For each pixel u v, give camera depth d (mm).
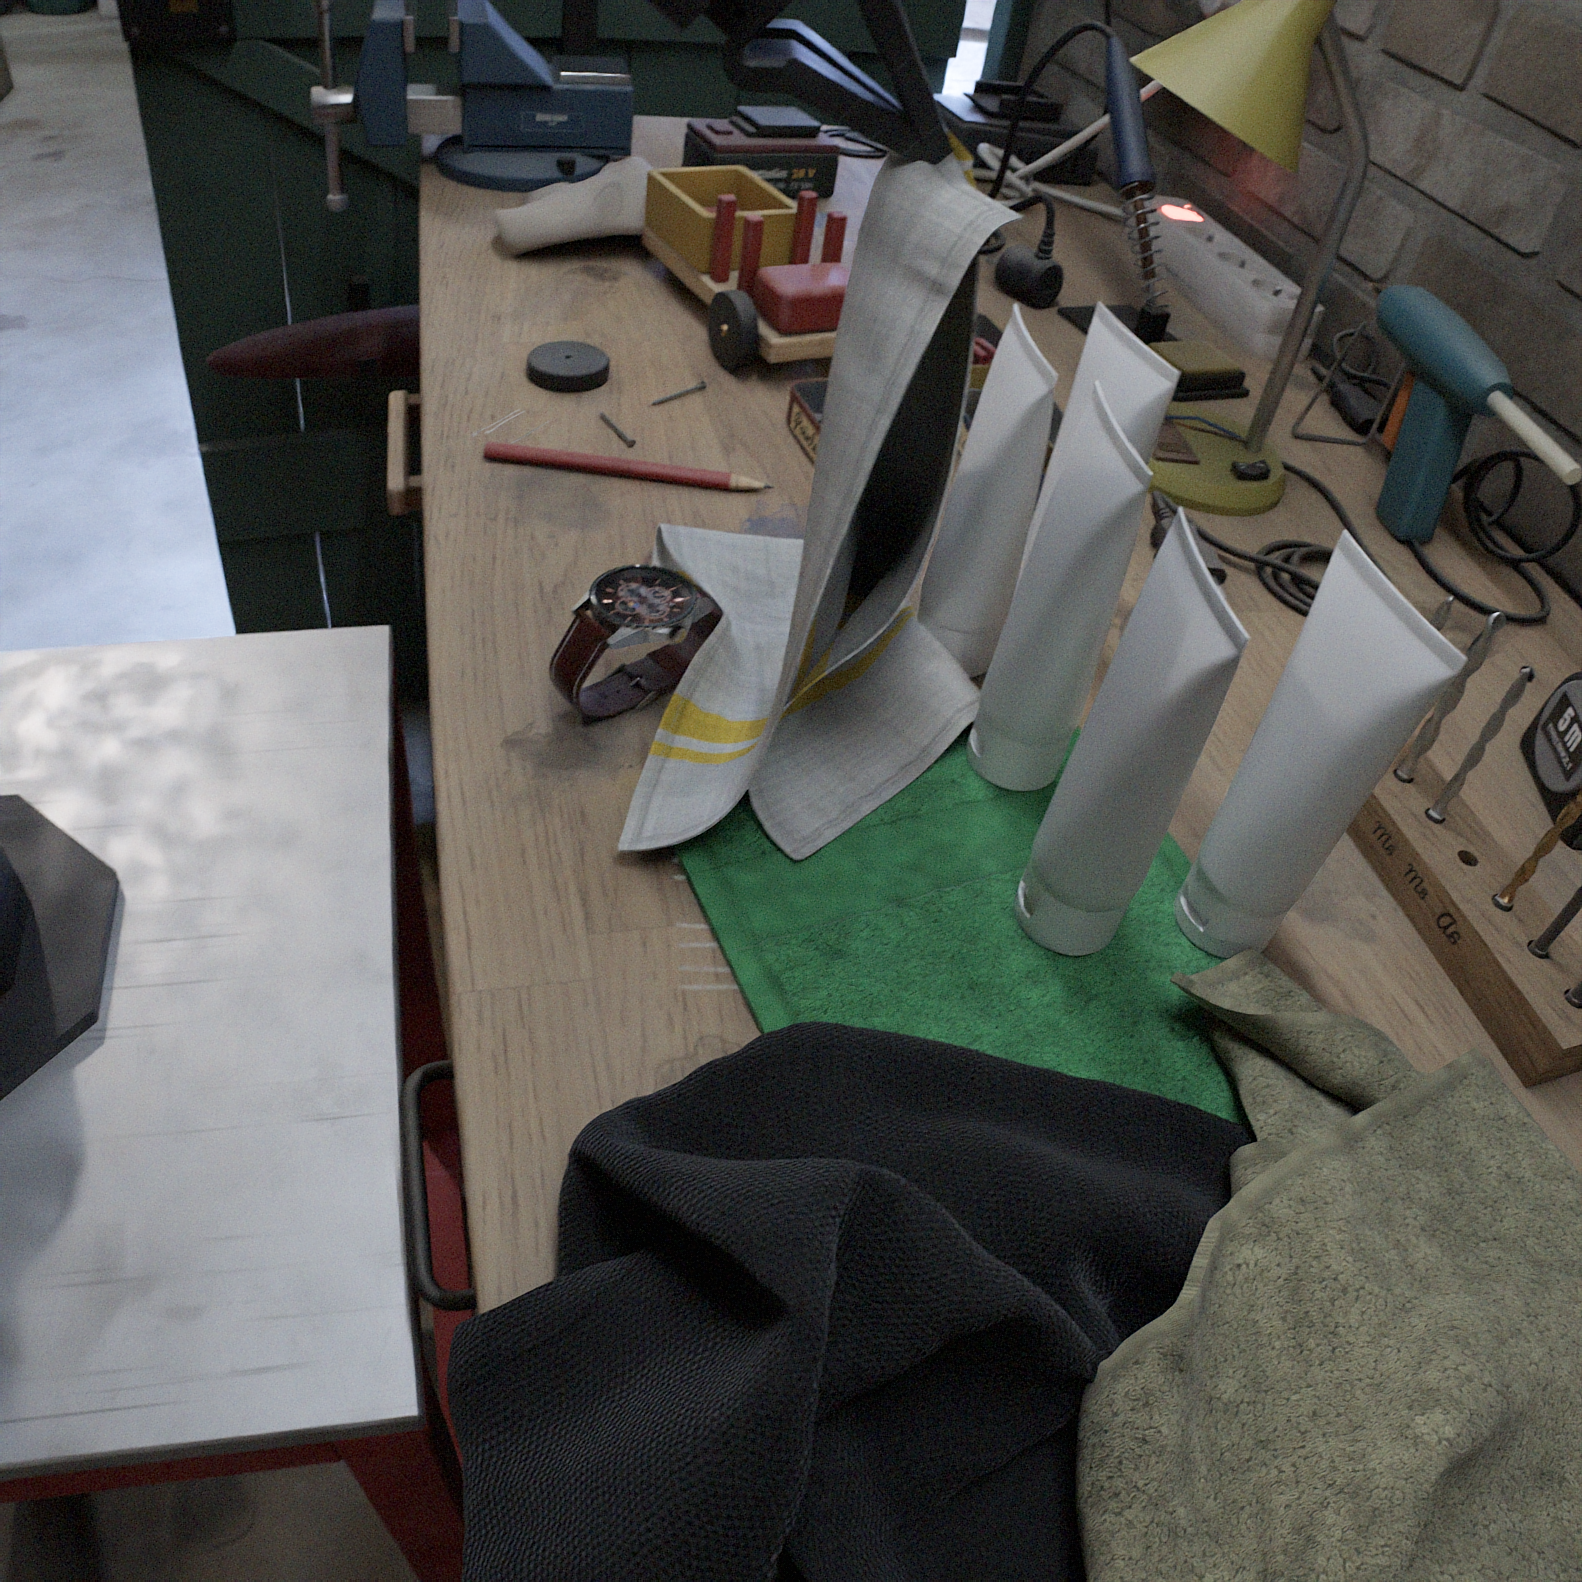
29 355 2426
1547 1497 281
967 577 506
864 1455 294
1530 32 671
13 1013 506
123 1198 465
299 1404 421
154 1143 485
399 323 1297
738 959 415
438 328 733
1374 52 802
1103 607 421
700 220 738
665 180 774
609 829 457
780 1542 246
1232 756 535
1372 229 830
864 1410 301
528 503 604
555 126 923
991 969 426
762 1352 260
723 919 427
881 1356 287
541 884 434
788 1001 406
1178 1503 278
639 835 445
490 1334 309
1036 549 442
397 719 753
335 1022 541
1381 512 711
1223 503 684
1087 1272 328
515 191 922
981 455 477
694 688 500
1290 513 705
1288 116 544
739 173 812
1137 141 809
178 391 2373
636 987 408
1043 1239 325
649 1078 384
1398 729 352
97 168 3261
